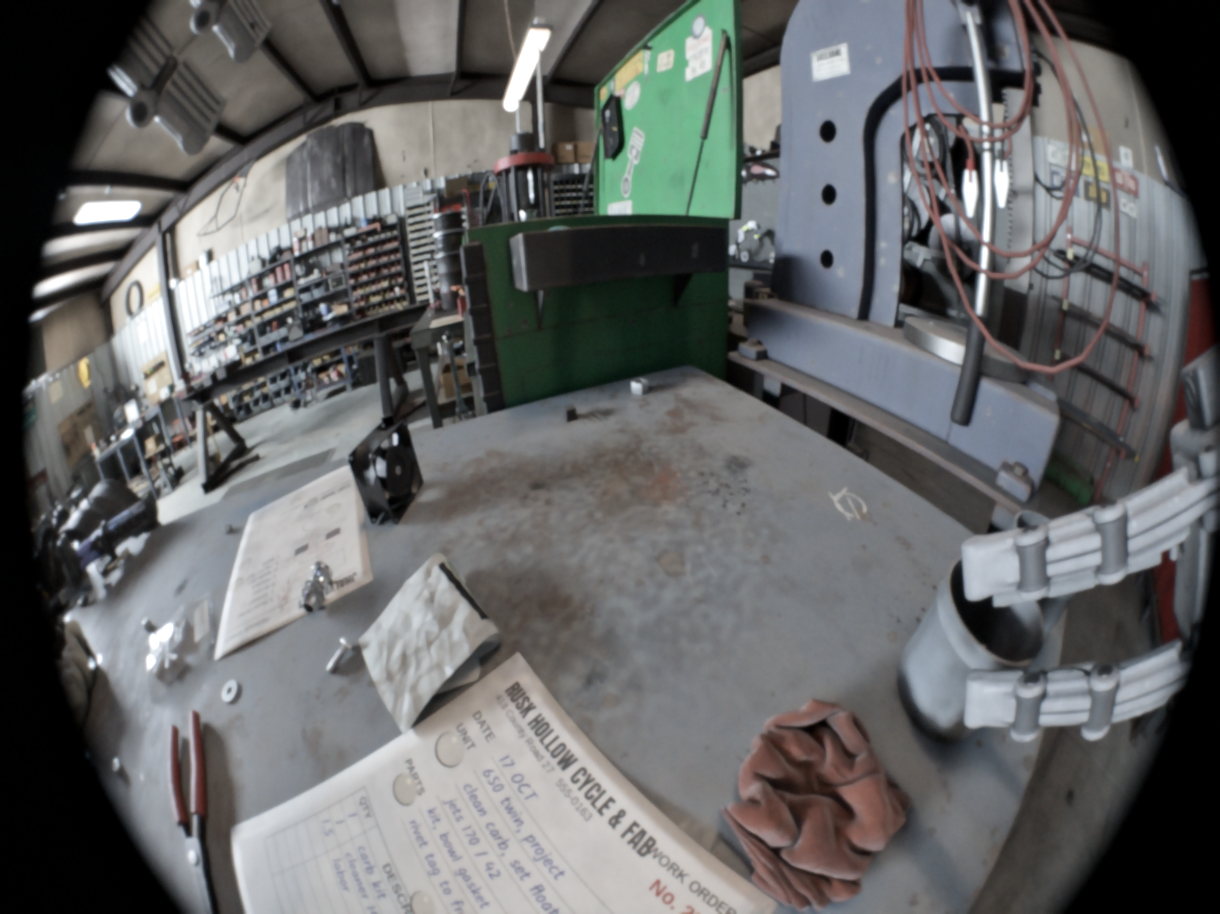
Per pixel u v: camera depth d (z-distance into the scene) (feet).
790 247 2.104
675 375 2.216
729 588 0.859
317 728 0.479
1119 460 2.690
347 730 0.501
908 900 0.183
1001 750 0.300
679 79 2.455
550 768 0.516
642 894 0.323
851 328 1.629
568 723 0.594
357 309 14.543
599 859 0.376
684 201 2.820
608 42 11.374
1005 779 0.245
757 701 0.600
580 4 8.732
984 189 0.725
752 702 0.601
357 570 0.914
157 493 5.561
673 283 2.259
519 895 0.314
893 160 1.338
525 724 0.589
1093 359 3.367
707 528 1.057
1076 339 3.833
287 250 11.228
